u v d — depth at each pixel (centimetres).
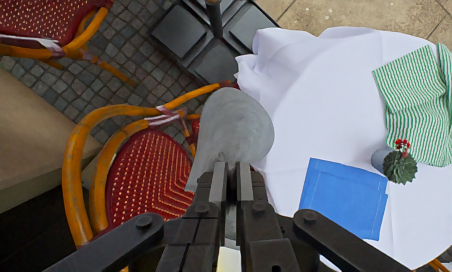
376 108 60.1
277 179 56.6
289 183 57.1
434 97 60.4
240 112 19.3
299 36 63.9
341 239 7.9
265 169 56.8
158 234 7.8
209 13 83.3
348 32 71.7
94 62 81.6
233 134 15.8
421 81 61.5
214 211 8.8
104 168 39.3
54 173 92.0
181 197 60.1
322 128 58.2
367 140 60.1
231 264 72.8
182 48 108.0
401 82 60.6
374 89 59.9
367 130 60.0
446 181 64.0
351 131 59.3
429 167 63.0
